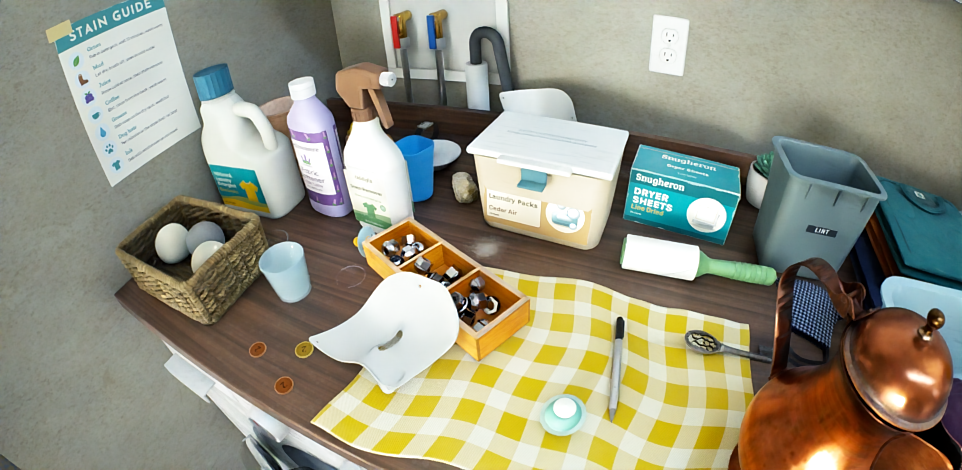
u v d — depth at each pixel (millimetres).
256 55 805
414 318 502
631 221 663
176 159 686
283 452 843
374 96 546
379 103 550
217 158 687
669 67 747
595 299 540
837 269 488
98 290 564
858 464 194
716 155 721
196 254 557
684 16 682
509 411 424
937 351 159
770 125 718
